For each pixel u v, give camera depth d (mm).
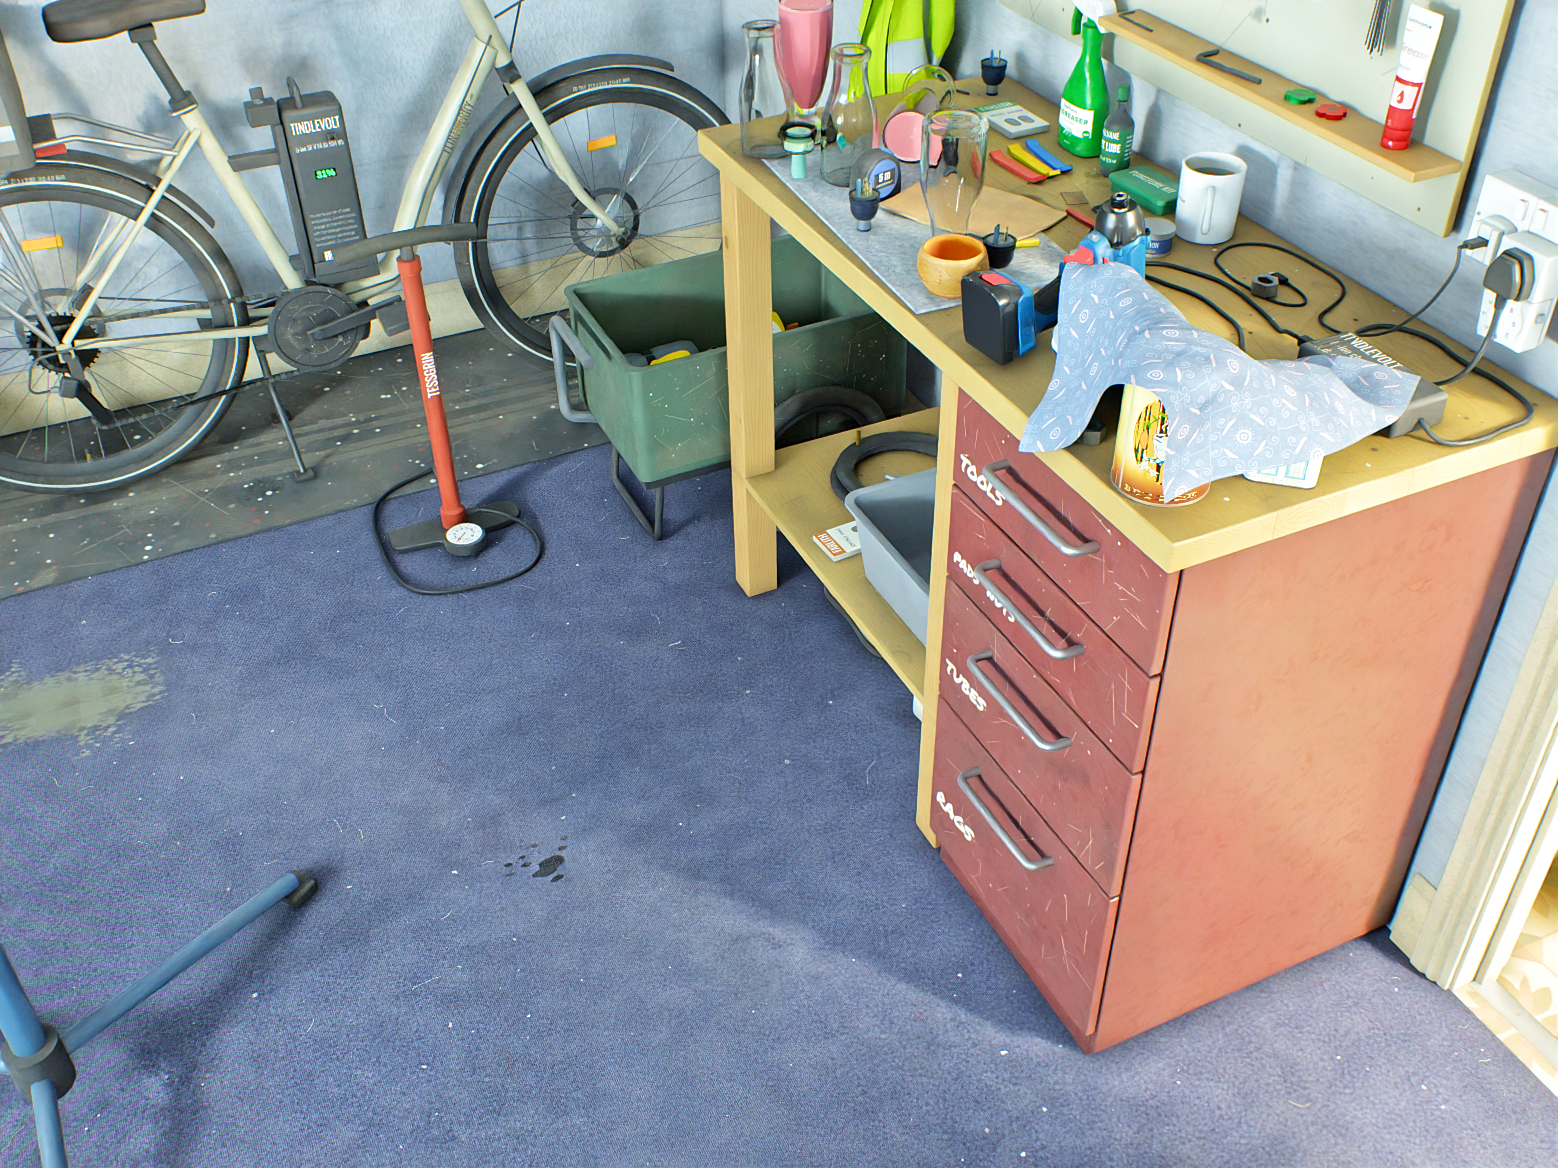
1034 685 1870
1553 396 1706
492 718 2613
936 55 2586
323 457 3257
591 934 2244
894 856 2353
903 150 2217
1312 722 1812
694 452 2838
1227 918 1994
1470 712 1958
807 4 2208
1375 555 1673
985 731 2034
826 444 2778
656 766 2516
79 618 2847
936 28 2558
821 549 2528
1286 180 1997
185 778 2512
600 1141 1979
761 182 2198
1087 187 2165
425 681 2691
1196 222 1999
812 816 2422
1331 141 1767
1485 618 1847
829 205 2120
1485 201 1672
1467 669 1898
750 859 2353
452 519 3009
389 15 3218
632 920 2264
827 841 2380
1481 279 1753
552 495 3137
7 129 2523
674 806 2444
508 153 3110
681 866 2345
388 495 3140
